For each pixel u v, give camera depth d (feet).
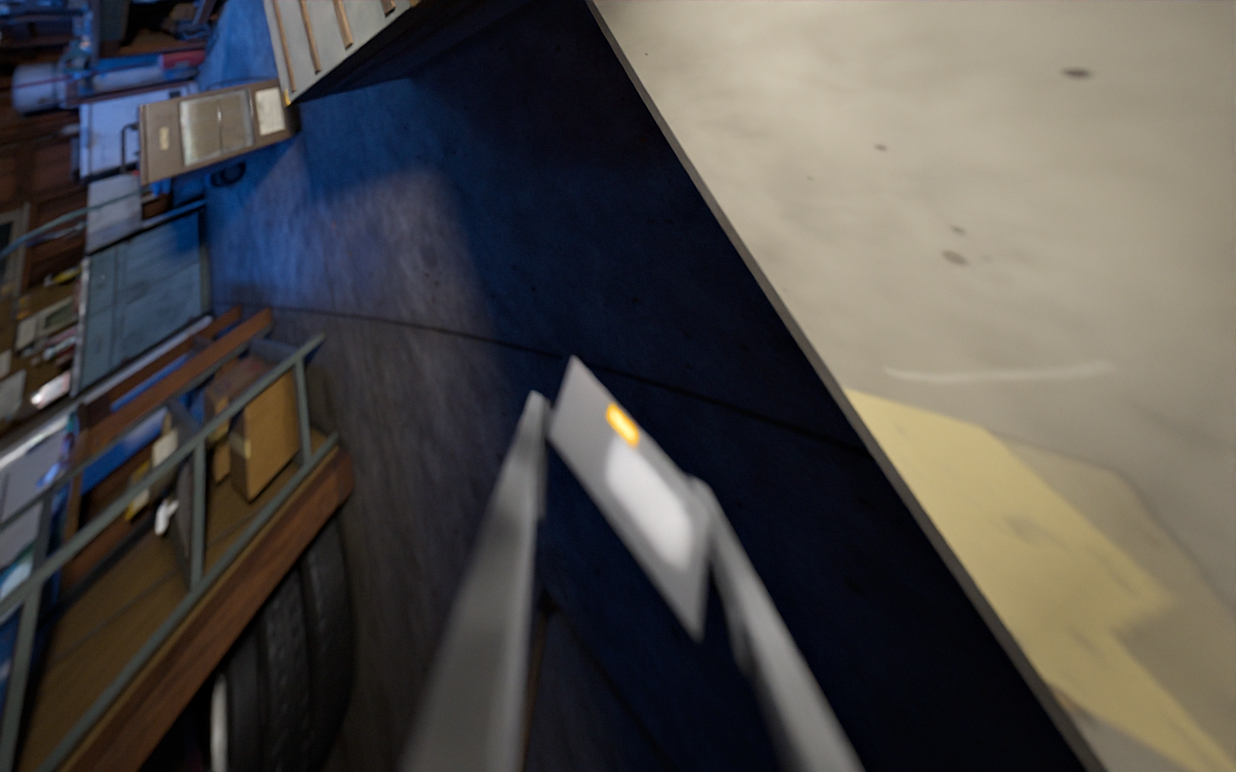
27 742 5.348
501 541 0.263
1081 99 0.398
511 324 3.937
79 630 6.281
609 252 3.145
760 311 2.519
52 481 7.283
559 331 3.537
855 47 0.472
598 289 3.238
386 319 5.654
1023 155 0.416
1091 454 0.420
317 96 4.014
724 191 0.563
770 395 2.541
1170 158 0.380
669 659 3.138
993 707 2.199
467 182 4.307
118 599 6.354
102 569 7.007
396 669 5.567
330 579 6.310
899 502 2.267
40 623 6.688
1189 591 0.407
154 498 6.812
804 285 0.519
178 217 15.514
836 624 2.501
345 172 6.536
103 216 12.924
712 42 0.559
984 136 0.426
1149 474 0.406
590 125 3.184
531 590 3.960
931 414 0.470
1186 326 0.386
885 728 2.442
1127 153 0.389
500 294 4.023
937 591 2.240
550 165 3.488
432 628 5.030
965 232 0.439
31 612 5.015
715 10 0.555
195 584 5.572
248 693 5.866
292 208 8.380
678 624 3.068
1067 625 0.444
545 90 3.483
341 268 6.690
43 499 6.731
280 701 5.793
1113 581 0.425
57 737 5.183
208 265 14.052
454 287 4.544
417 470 5.177
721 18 0.551
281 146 8.860
